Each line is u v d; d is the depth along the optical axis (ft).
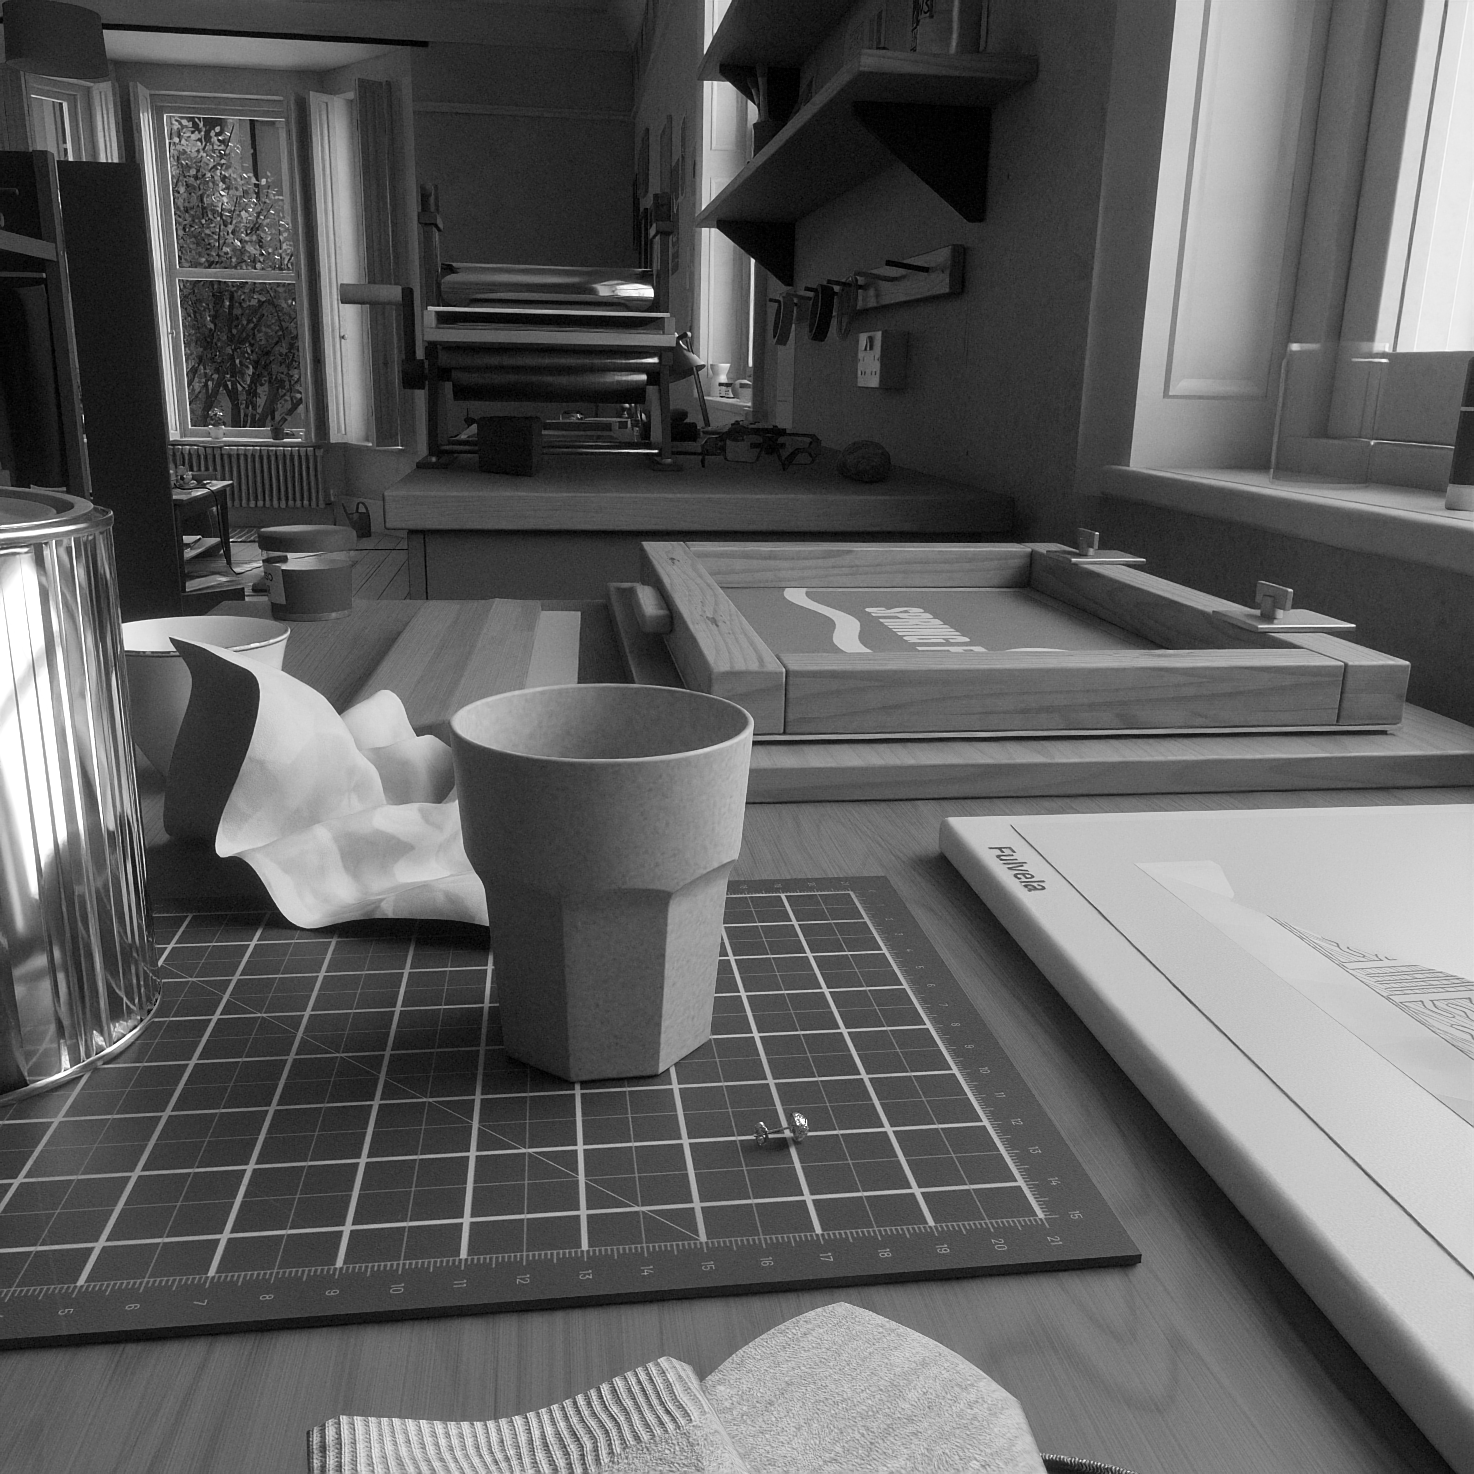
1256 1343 0.848
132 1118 1.056
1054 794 1.952
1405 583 2.704
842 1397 0.757
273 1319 0.837
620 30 24.020
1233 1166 0.970
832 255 8.001
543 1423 0.738
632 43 23.980
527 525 4.495
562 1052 1.112
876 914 1.489
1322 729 2.093
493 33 23.832
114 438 13.514
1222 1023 1.157
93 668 1.087
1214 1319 0.869
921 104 5.083
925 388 6.091
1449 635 2.574
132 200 12.952
